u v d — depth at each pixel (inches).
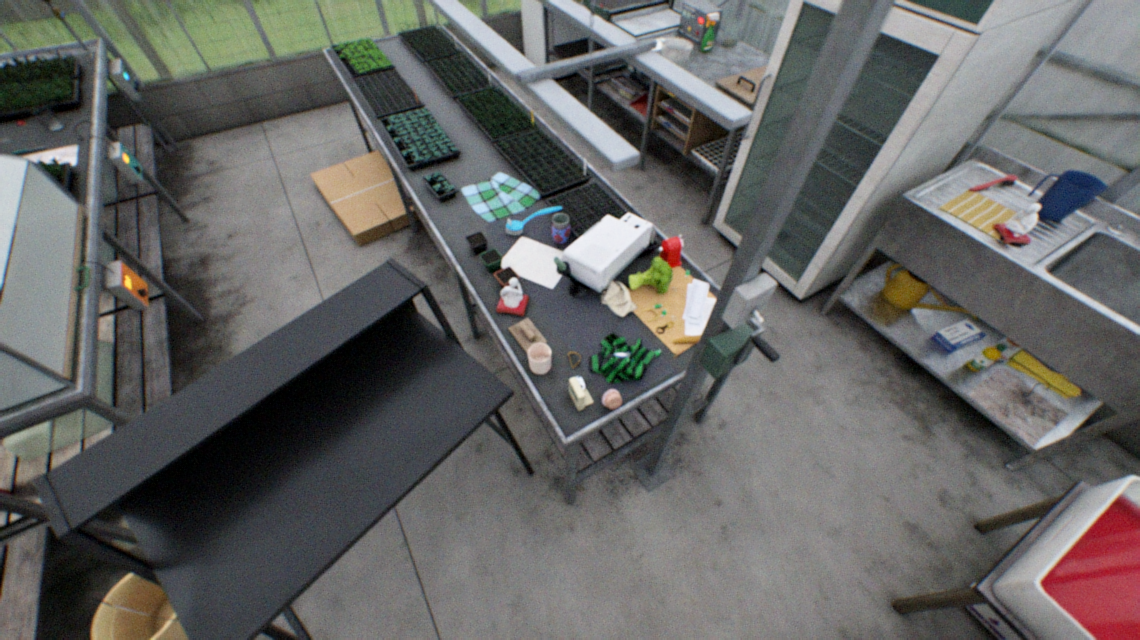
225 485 50.22
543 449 89.02
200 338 104.45
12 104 100.68
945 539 79.91
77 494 41.89
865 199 84.35
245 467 51.45
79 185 87.69
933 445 90.46
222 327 106.42
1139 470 87.95
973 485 85.73
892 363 102.20
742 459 88.22
